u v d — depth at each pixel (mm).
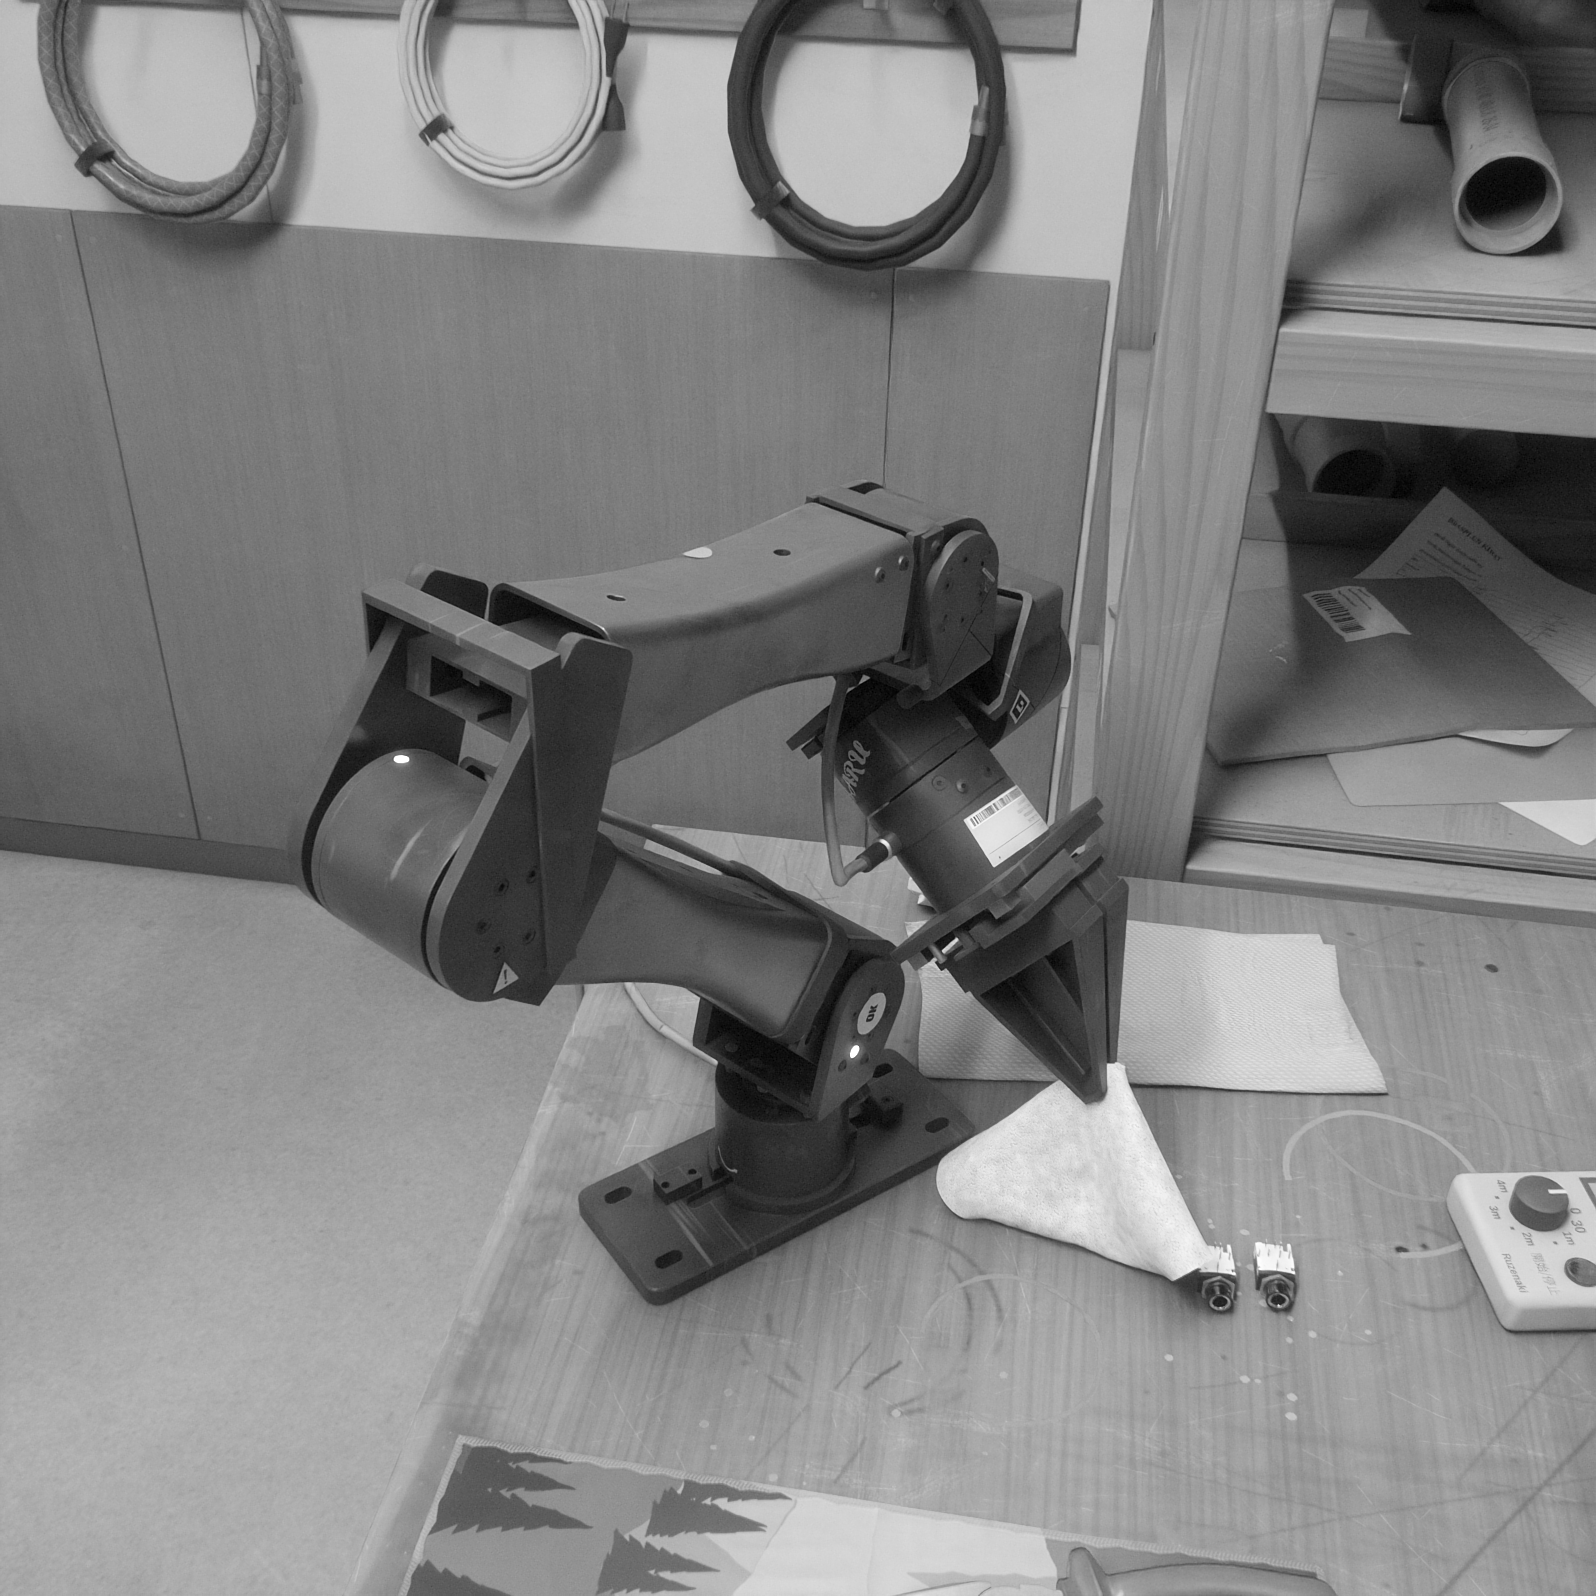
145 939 2361
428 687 594
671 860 721
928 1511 727
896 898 1065
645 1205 847
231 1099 2117
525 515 2080
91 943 2353
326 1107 2109
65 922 2388
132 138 1918
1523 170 1057
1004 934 744
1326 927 1048
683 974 683
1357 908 1063
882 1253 839
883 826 787
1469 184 1053
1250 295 903
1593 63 1216
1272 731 1191
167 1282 1891
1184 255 897
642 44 1775
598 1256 835
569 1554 708
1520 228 978
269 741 2329
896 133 1781
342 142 1881
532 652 549
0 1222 1956
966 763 775
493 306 1945
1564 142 1170
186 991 2276
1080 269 1825
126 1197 1988
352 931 2381
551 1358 787
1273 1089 930
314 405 2048
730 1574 702
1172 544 984
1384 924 1051
